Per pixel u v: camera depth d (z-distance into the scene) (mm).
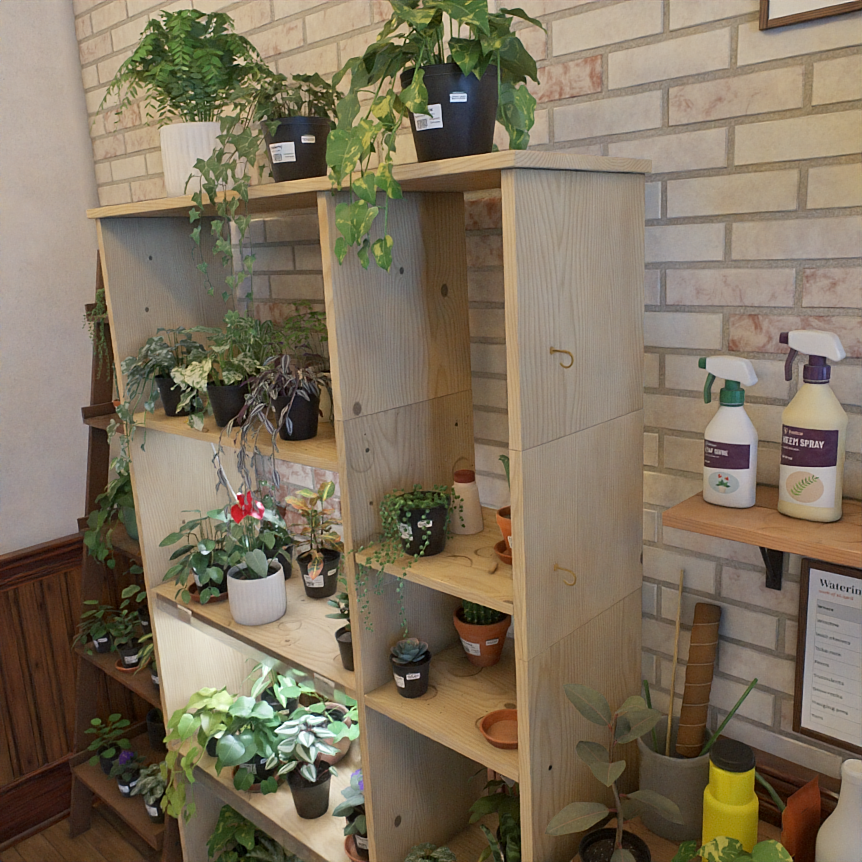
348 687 1500
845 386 1169
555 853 1304
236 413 1693
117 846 2541
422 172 1117
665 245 1312
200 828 2179
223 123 1432
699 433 1339
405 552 1392
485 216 1546
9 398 2436
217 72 1577
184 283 1960
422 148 1202
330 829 1758
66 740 2688
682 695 1460
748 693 1295
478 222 1560
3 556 2460
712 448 1183
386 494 1454
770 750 1362
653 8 1249
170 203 1564
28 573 2513
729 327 1267
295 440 1553
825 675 1265
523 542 1141
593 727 1346
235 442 1529
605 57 1321
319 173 1442
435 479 1544
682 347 1327
